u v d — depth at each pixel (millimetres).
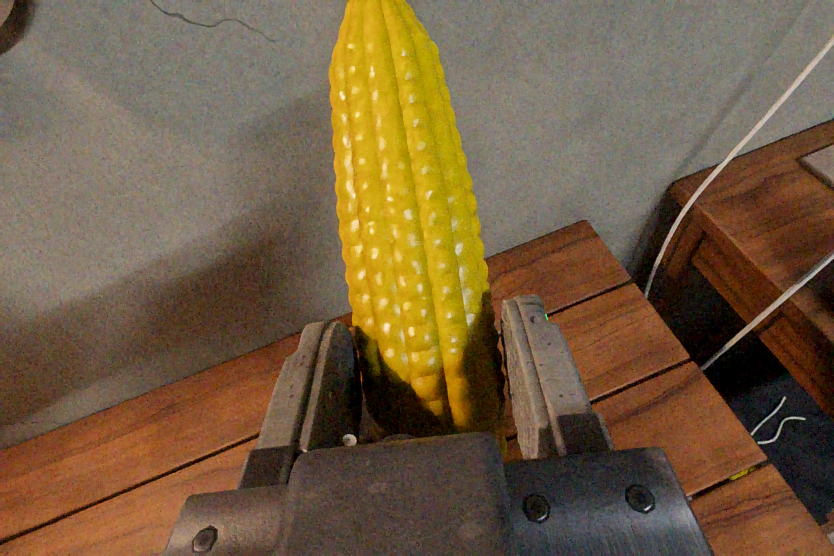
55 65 266
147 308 440
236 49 294
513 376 126
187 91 303
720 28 430
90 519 464
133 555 439
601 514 72
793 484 795
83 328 429
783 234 530
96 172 322
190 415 515
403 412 129
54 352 439
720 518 391
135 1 256
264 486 90
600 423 90
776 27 456
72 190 326
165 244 390
